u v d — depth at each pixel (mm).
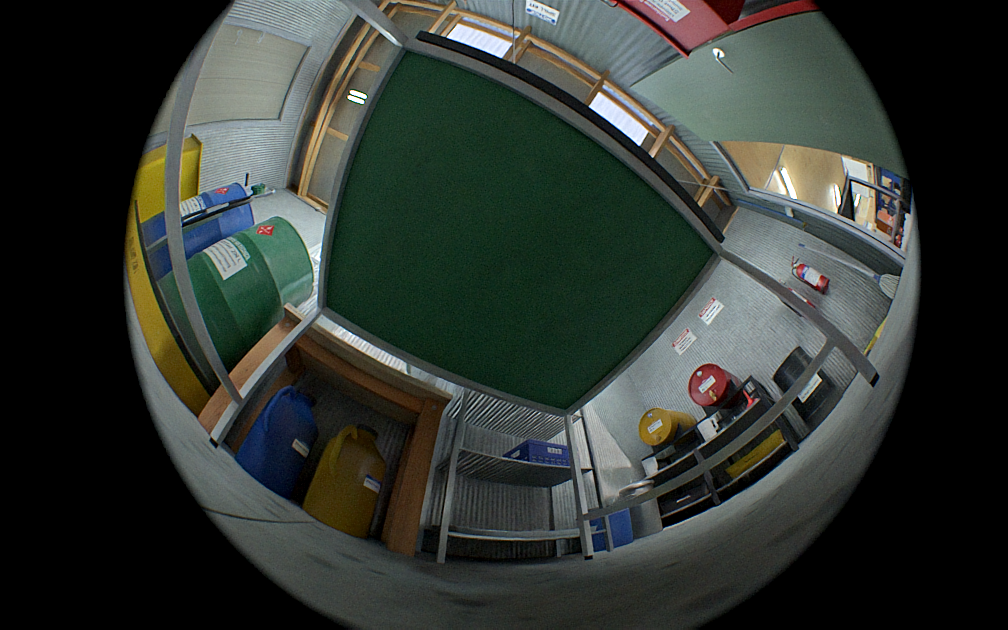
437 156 580
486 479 962
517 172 609
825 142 369
